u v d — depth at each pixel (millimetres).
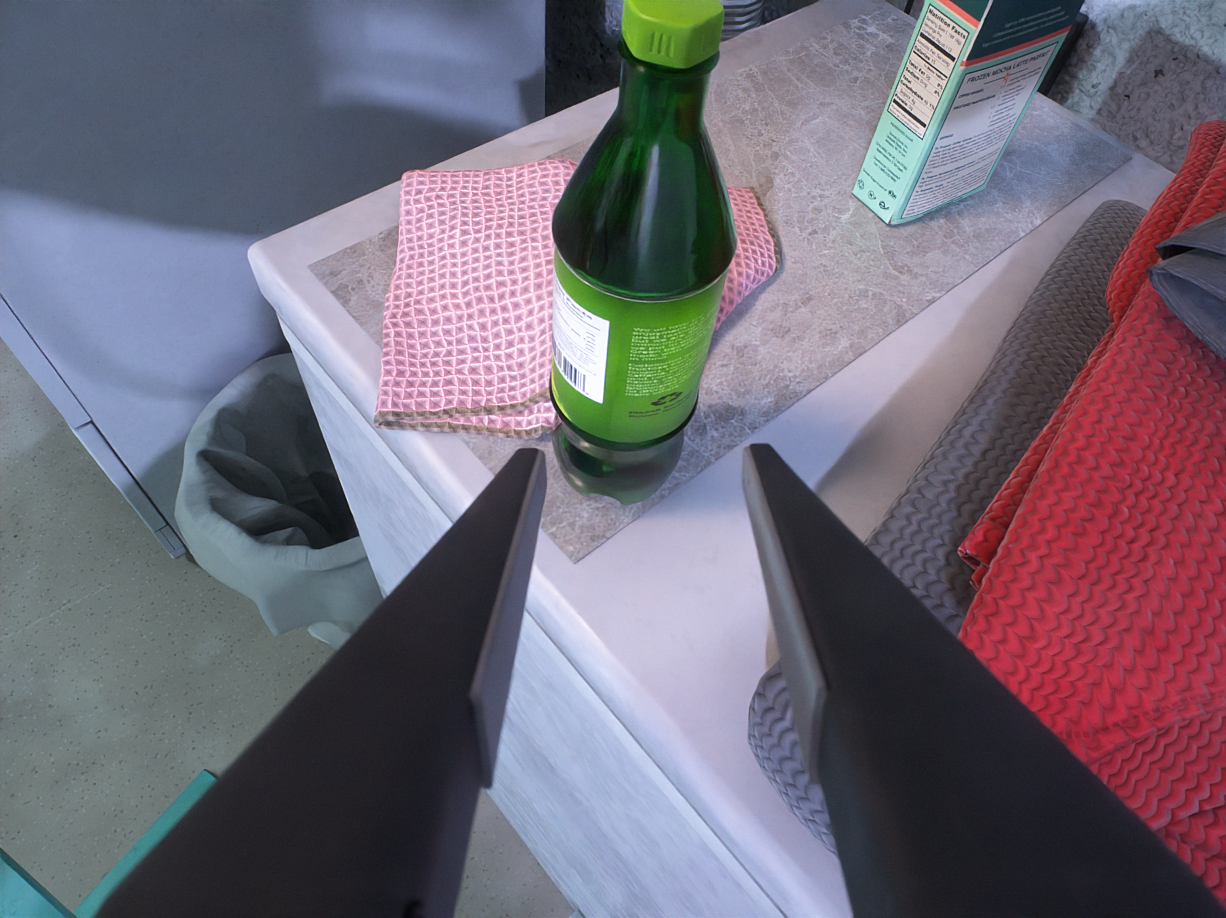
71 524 1277
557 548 387
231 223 911
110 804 1068
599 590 377
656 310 278
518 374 427
